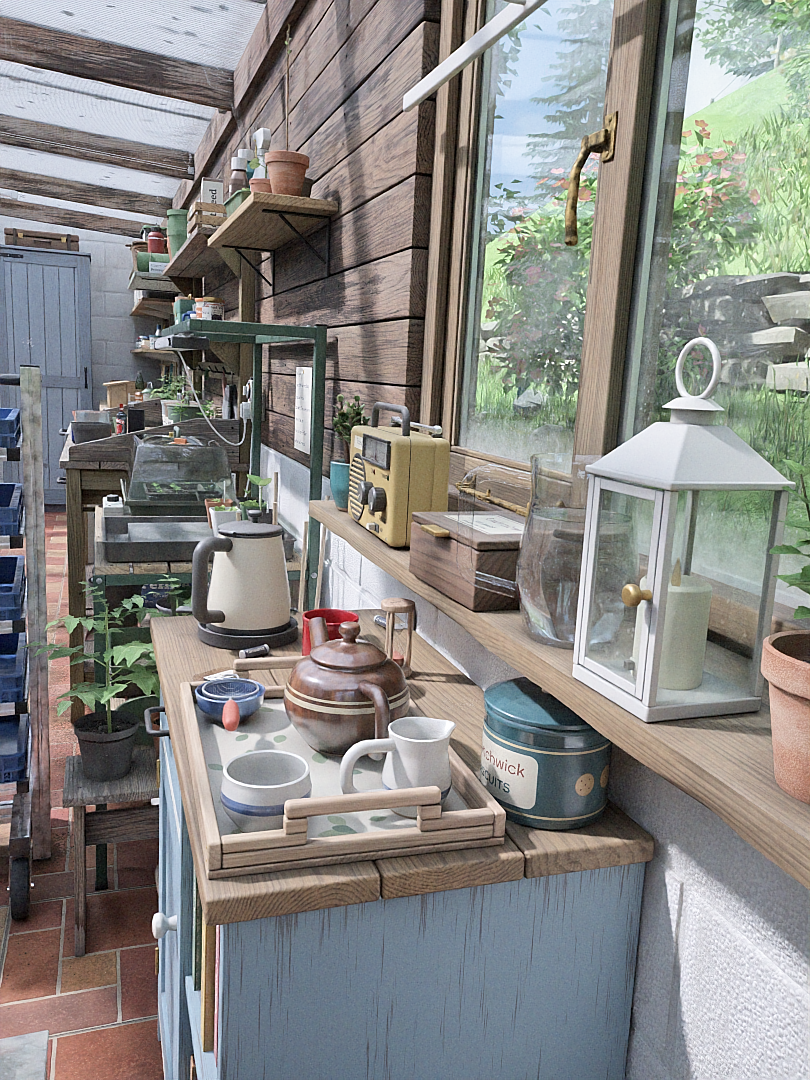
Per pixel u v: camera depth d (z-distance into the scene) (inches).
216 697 41.68
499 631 33.38
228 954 30.26
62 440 278.70
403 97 62.23
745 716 25.80
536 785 34.34
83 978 71.95
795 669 19.85
